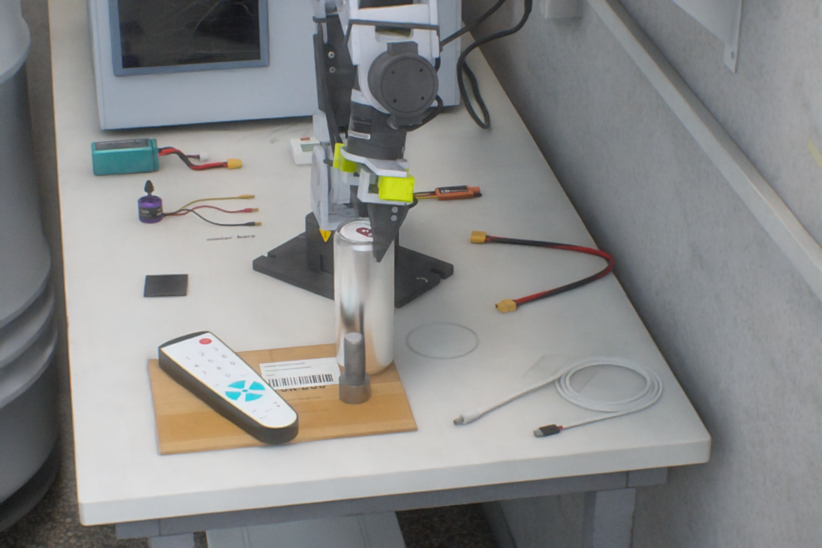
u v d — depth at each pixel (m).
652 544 2.084
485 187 2.261
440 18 2.384
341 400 1.832
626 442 1.778
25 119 2.649
